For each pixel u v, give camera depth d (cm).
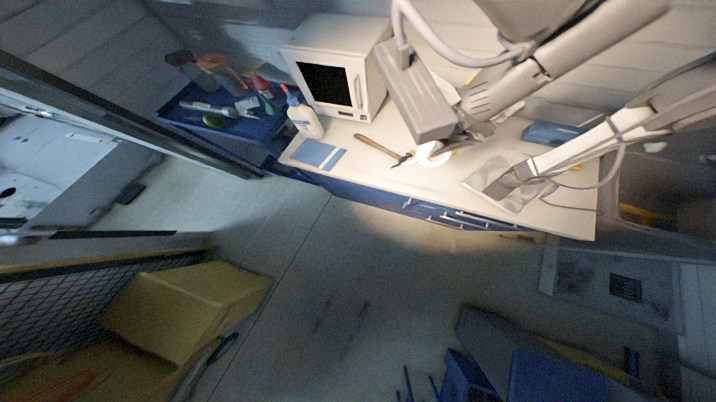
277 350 115.1
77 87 61.6
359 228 141.1
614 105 53.9
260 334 118.8
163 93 81.7
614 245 119.9
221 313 88.0
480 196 54.9
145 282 89.5
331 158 62.2
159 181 168.1
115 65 66.9
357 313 120.1
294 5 52.4
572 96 54.9
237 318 104.8
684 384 93.5
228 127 76.4
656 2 8.7
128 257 89.7
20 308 66.7
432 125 11.5
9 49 50.1
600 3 9.3
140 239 101.9
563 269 116.4
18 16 49.4
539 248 128.5
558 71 12.3
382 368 108.9
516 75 13.0
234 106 80.9
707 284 100.1
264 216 149.3
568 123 61.9
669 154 58.6
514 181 48.5
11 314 70.0
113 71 67.2
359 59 40.8
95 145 150.1
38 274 67.1
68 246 78.6
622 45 40.8
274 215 149.1
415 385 105.2
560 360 69.2
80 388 64.5
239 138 72.4
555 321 112.5
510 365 69.7
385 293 123.5
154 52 74.0
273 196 155.7
